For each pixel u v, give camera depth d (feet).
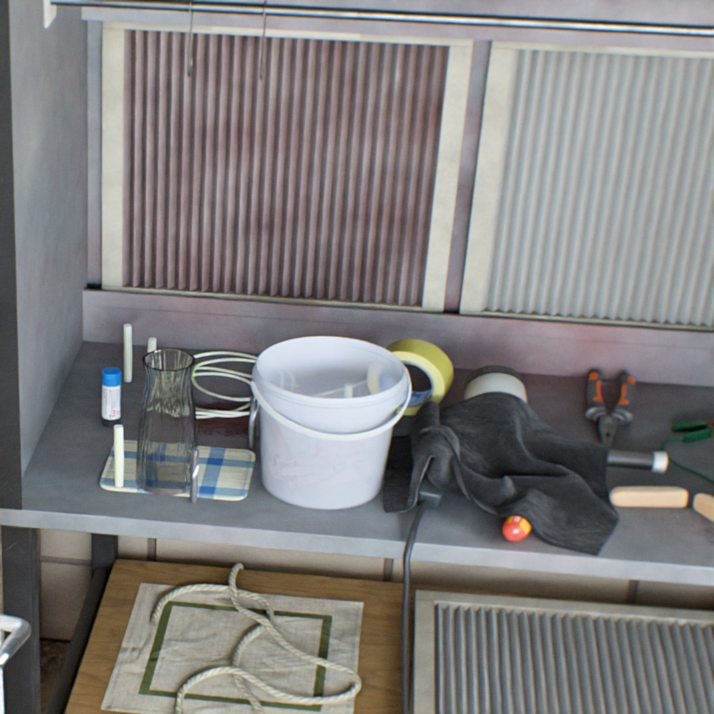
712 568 7.707
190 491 8.114
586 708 9.450
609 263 8.952
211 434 8.687
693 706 9.435
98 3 7.794
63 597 11.307
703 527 7.989
